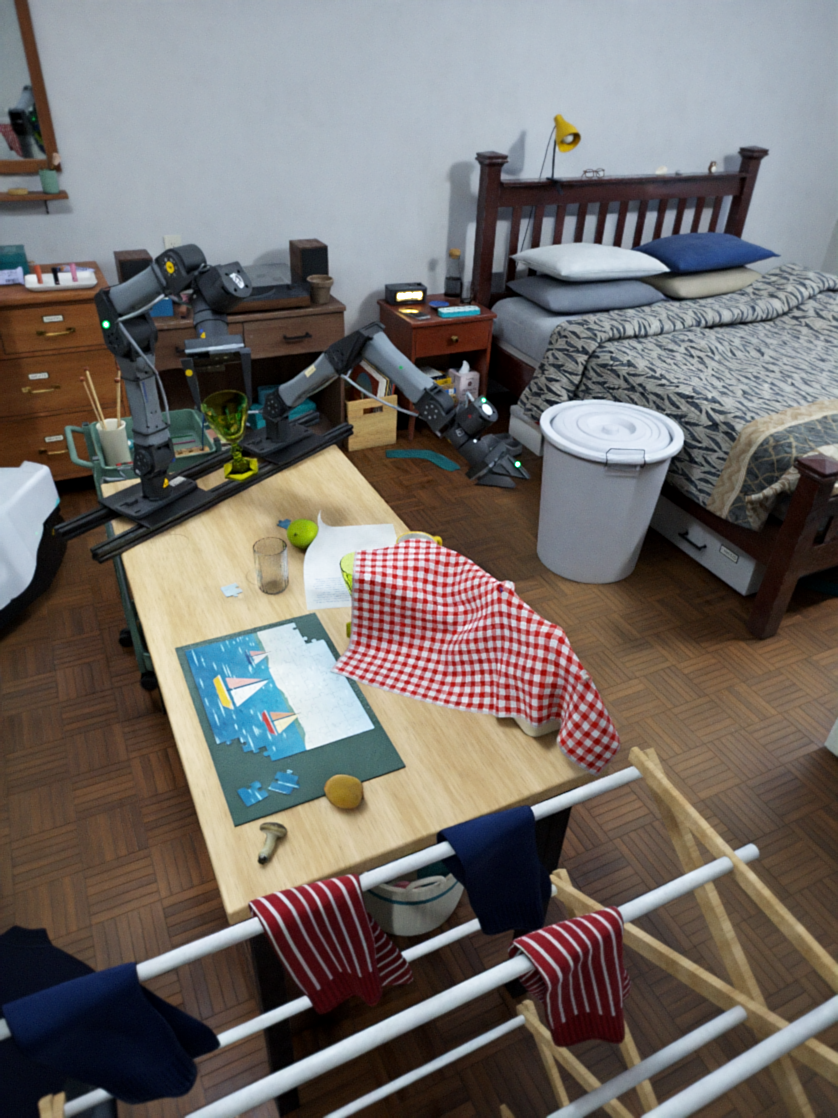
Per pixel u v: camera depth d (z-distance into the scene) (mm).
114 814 1965
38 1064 1483
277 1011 889
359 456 3673
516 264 4032
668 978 1672
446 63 3357
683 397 2819
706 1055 1547
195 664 1349
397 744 1223
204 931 1720
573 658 1151
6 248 2890
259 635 1419
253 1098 520
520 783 1168
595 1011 677
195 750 1198
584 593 2827
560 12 3454
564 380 3246
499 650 1258
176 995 1605
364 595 1348
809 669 2525
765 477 2529
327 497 1862
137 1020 612
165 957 616
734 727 2297
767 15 3906
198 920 1741
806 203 4681
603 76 3698
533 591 2826
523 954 609
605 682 2438
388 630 1388
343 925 674
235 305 1345
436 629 1371
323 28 3085
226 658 1364
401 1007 1602
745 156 4124
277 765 1173
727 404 2718
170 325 3031
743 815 2034
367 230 3594
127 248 3195
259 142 3201
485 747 1225
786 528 2437
